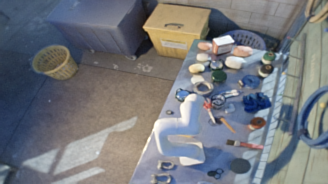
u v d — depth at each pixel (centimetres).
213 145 121.4
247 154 117.1
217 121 127.3
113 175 201.0
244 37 227.0
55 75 234.5
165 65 249.8
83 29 199.6
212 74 134.0
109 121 226.4
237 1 188.9
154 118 223.2
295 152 77.5
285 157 85.7
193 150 94.5
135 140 214.8
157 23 198.5
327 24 82.6
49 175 205.7
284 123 103.7
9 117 240.8
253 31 226.1
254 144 117.7
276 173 87.9
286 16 188.5
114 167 204.5
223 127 125.4
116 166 204.8
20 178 206.4
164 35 206.4
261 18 202.1
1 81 267.1
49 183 201.9
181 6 206.2
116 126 223.2
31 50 285.4
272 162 98.7
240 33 222.7
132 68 252.5
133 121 223.9
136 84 242.6
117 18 184.0
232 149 119.3
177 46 221.8
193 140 123.9
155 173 117.5
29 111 241.5
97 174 202.7
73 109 236.8
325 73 74.1
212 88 131.4
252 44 250.3
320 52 83.5
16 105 247.3
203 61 146.3
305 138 59.3
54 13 198.8
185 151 94.6
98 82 248.8
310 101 65.5
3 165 201.0
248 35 221.8
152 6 229.1
